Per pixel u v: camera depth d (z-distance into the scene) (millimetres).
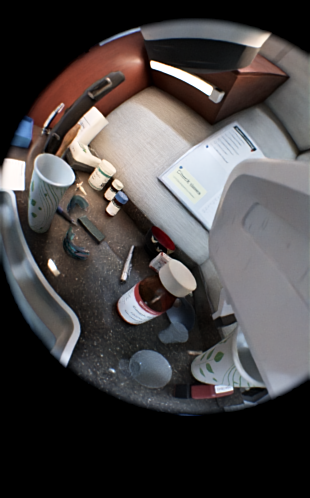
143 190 437
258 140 469
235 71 119
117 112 341
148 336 111
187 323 182
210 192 465
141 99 348
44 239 65
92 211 237
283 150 497
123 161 402
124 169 410
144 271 267
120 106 335
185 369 71
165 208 461
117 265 202
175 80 250
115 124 357
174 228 478
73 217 158
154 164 427
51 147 78
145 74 223
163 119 395
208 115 377
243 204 55
